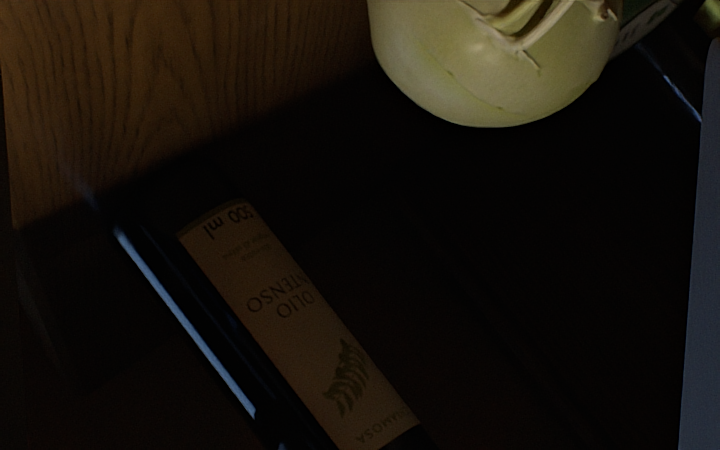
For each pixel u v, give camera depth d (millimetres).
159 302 897
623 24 922
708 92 105
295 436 871
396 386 1283
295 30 847
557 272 1226
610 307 1222
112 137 809
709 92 104
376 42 772
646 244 1234
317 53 899
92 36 697
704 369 106
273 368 873
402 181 1235
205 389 1276
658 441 1204
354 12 882
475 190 1235
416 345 1291
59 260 915
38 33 662
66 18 666
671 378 1214
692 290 110
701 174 107
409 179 1235
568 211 1236
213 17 764
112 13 690
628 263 1230
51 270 920
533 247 1229
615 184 1242
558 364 1212
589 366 1212
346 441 865
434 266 1248
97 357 1140
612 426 1204
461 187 1235
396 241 1307
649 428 1205
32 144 753
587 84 770
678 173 1246
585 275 1226
